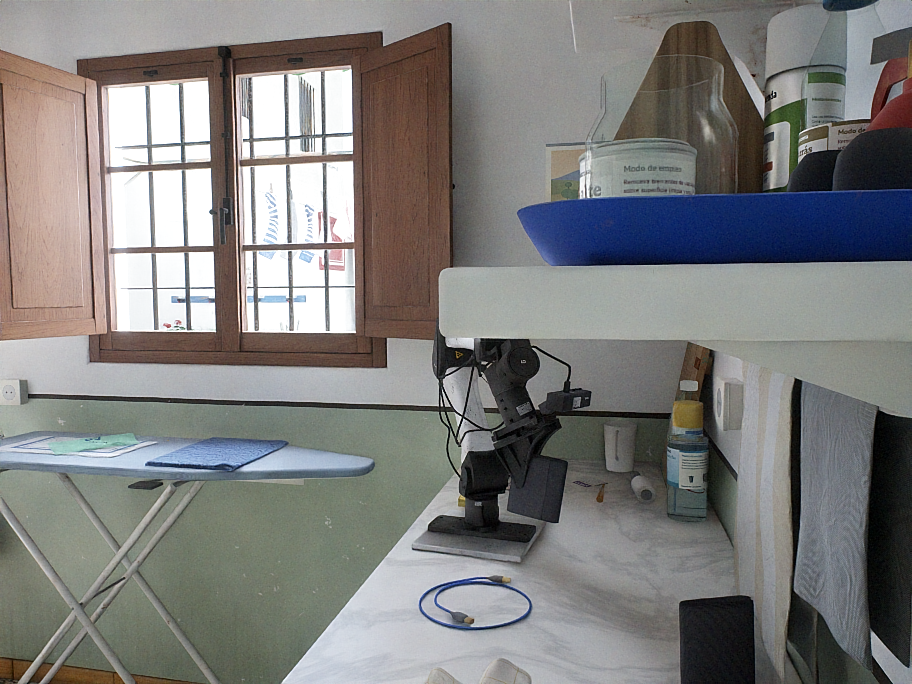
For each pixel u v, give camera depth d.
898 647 0.483
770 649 0.722
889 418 0.509
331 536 2.085
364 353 2.033
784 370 0.289
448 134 1.699
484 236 1.920
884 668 0.583
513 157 1.888
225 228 2.078
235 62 2.050
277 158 2.053
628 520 1.381
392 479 2.030
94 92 2.120
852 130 0.465
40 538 2.322
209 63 2.066
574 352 1.888
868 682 0.618
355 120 1.936
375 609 0.998
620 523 1.364
